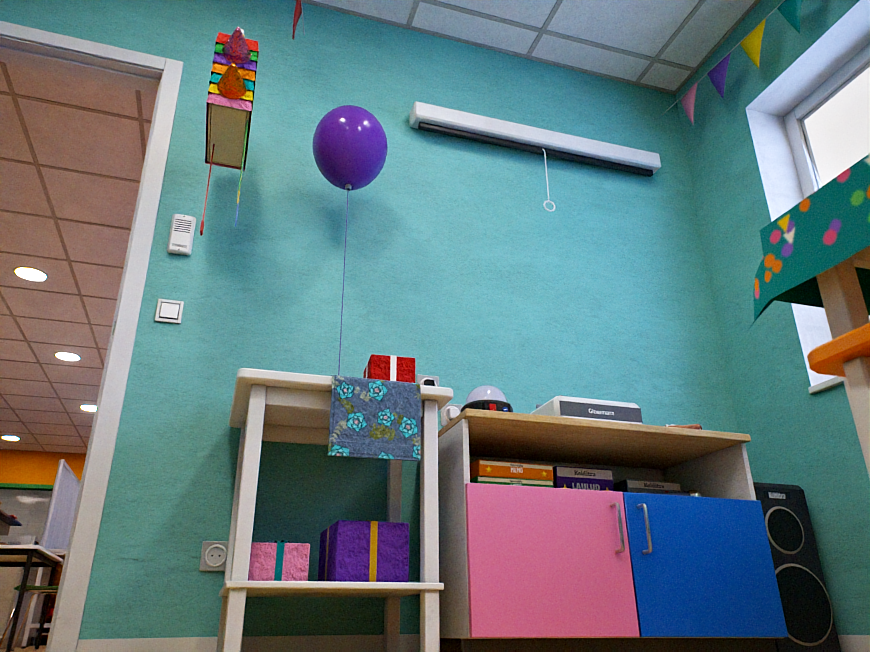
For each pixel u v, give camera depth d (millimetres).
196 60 2759
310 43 2973
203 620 2014
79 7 2687
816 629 2242
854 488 2337
